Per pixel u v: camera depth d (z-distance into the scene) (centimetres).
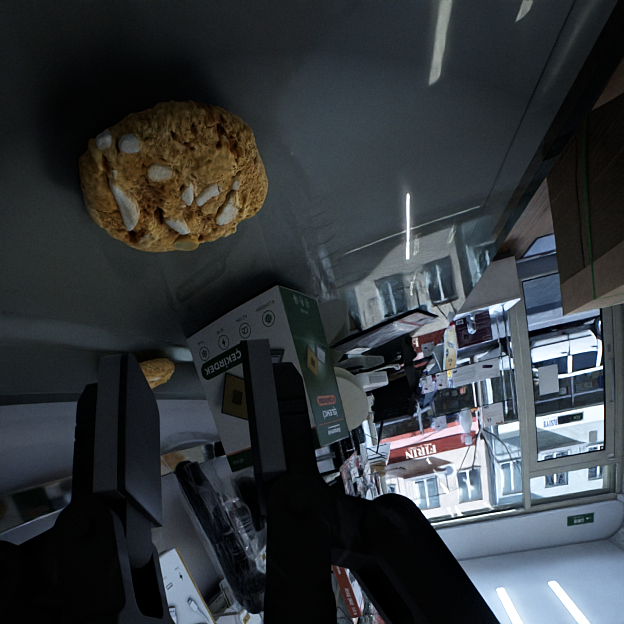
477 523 392.0
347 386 54.1
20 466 27.8
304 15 6.6
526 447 344.4
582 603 273.4
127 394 6.7
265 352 7.0
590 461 332.1
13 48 5.9
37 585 6.2
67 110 7.1
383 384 81.1
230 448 27.8
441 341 301.1
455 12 7.4
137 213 9.2
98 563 5.8
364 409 58.4
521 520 371.9
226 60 7.0
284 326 21.1
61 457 31.8
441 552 6.2
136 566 7.4
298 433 7.1
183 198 9.2
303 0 6.4
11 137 7.2
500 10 7.6
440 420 337.2
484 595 331.2
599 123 89.1
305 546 6.1
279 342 21.7
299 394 7.3
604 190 93.7
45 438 30.3
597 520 347.2
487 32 7.9
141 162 7.6
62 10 5.7
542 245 238.9
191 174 8.5
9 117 6.8
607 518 343.0
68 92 6.7
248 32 6.7
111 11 5.8
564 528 361.9
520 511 376.6
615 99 83.0
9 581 5.7
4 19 5.6
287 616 5.3
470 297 266.3
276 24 6.7
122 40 6.2
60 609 7.3
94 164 7.5
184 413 52.3
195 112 7.1
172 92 7.4
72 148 8.0
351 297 28.9
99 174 7.7
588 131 93.4
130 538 6.7
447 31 7.7
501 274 251.2
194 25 6.3
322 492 6.3
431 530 6.3
